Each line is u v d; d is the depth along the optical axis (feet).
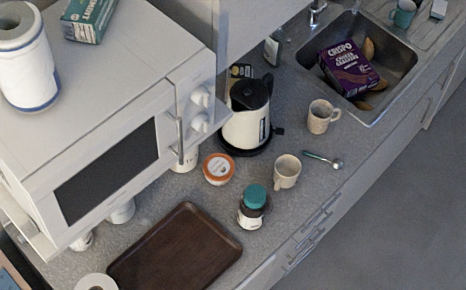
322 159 5.997
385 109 6.290
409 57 6.892
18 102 3.603
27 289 5.476
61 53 3.995
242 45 4.623
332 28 7.293
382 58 7.303
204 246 5.553
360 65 6.946
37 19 3.280
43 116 3.689
